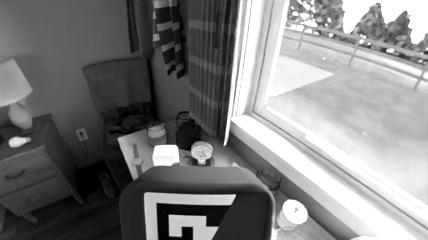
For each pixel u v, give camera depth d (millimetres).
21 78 698
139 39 918
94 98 1086
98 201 1136
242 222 52
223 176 61
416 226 280
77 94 1085
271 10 450
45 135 815
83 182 1249
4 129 815
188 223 51
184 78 894
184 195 51
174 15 667
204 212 52
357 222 344
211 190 52
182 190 51
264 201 53
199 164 611
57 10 781
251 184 53
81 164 1348
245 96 613
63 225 942
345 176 411
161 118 1491
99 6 908
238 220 52
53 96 986
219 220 52
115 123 1146
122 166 1441
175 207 51
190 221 51
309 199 469
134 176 561
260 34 502
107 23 989
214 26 450
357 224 345
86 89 1111
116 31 1049
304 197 483
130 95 1224
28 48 776
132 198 50
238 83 565
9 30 678
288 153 493
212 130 633
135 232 50
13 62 653
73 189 981
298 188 495
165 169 67
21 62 783
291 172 487
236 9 409
